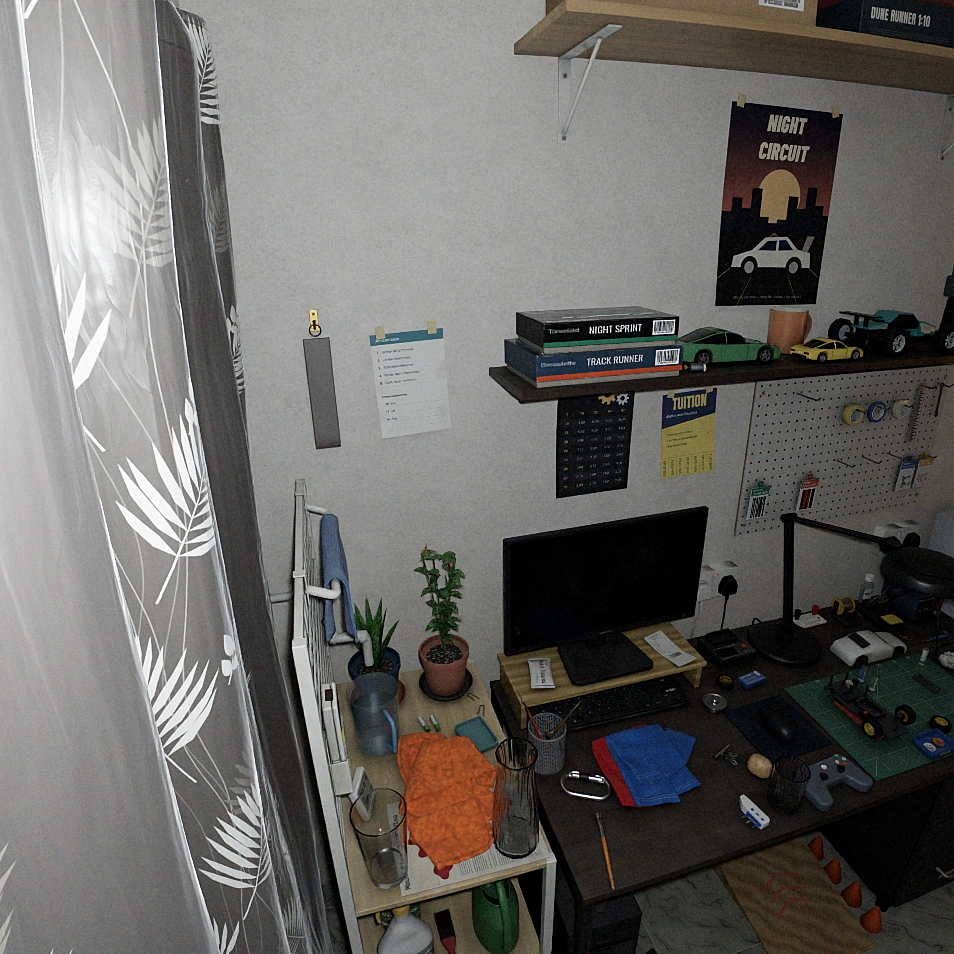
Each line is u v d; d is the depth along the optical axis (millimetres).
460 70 1070
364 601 1404
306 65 1006
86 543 262
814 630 1690
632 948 1348
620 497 1487
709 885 1736
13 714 239
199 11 938
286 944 576
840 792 1189
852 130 1305
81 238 319
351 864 986
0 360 213
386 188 1110
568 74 1115
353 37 1009
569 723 1384
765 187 1299
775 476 1566
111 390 350
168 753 435
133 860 303
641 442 1447
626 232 1257
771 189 1304
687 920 1644
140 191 334
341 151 1068
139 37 313
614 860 1082
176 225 588
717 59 1113
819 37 964
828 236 1384
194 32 671
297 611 782
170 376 374
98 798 280
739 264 1340
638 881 1042
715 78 1189
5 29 207
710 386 1441
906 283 1490
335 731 829
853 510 1688
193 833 471
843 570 1798
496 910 1119
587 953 1088
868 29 1006
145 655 405
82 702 267
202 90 692
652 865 1069
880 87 1286
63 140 302
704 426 1475
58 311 247
